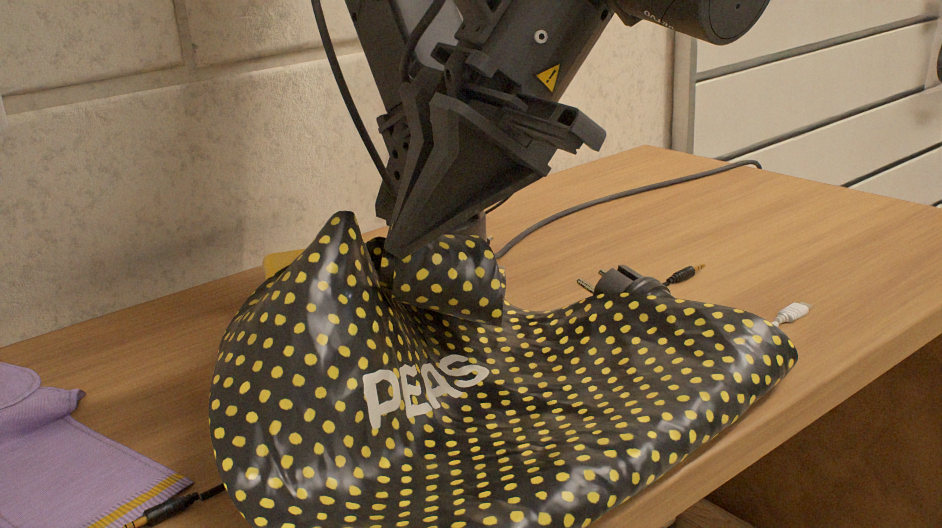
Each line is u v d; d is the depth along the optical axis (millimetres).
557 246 698
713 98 978
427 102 441
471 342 543
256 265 699
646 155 913
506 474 400
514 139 417
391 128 574
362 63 712
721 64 971
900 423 795
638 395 449
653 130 962
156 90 616
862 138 1210
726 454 447
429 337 527
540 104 404
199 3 617
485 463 420
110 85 597
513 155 427
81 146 593
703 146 989
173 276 657
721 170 843
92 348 580
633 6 409
